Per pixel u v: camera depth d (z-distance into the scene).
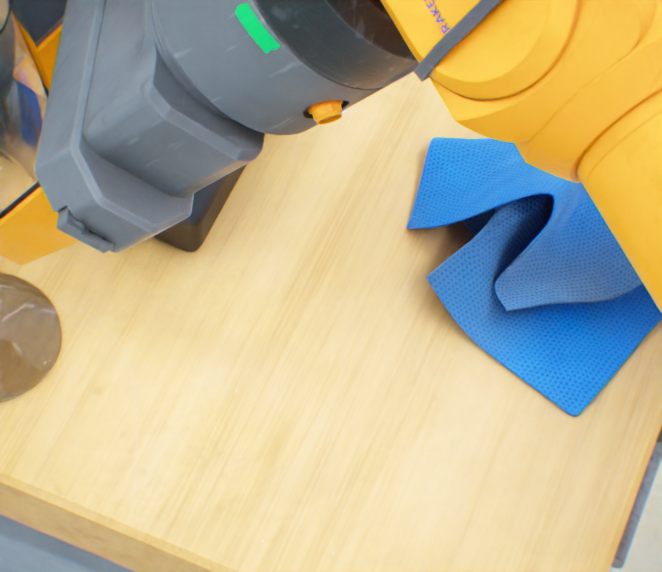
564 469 0.851
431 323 0.888
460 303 0.883
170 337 0.875
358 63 0.604
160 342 0.873
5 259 0.892
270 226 0.912
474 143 0.932
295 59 0.606
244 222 0.912
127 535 0.823
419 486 0.841
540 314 0.892
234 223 0.912
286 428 0.853
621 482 0.849
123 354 0.868
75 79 0.677
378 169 0.935
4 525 1.068
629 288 0.891
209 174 0.668
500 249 0.890
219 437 0.848
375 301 0.893
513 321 0.888
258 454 0.845
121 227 0.671
